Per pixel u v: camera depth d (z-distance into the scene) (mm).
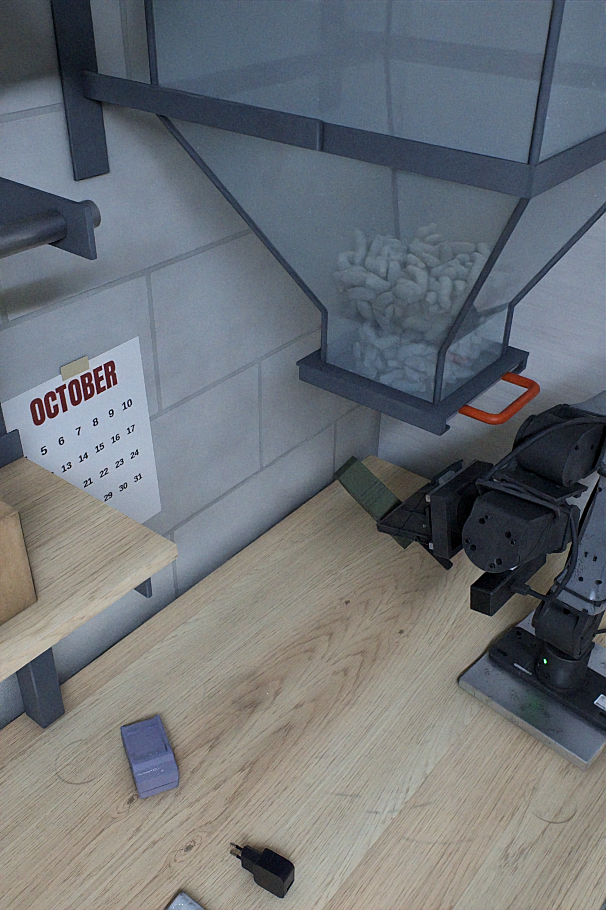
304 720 1152
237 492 1393
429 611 1324
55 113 887
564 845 1011
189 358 1184
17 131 861
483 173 667
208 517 1355
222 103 787
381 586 1369
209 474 1316
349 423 1601
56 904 945
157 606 1333
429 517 918
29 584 733
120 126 956
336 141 738
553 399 1430
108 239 999
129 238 1023
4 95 837
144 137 987
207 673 1216
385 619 1309
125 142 969
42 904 945
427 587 1369
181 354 1168
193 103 809
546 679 1172
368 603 1337
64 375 1018
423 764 1098
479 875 980
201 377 1219
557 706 1157
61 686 1193
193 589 1356
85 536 823
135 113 965
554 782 1080
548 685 1167
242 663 1232
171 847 1001
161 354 1138
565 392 1411
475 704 1179
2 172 864
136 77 949
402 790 1067
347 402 1567
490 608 883
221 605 1328
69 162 921
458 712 1167
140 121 975
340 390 1008
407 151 700
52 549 807
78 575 778
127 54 930
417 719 1156
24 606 738
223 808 1043
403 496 1566
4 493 877
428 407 950
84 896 953
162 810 1040
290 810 1042
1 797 1051
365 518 1511
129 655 1241
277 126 760
